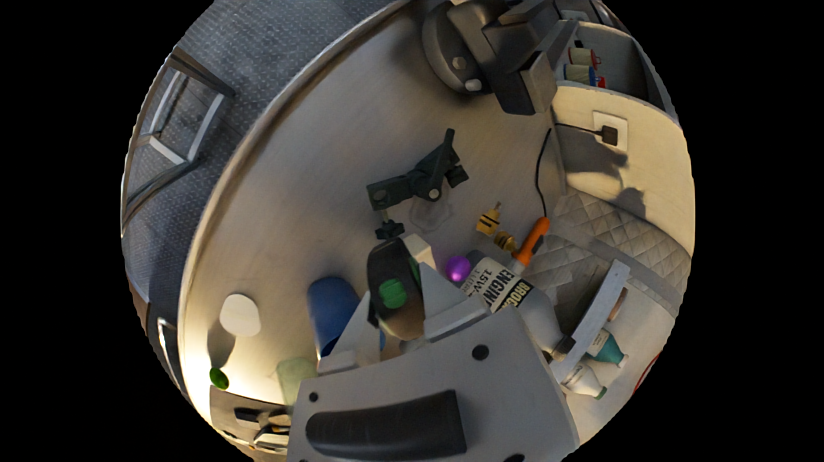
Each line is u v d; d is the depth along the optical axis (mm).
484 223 338
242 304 191
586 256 430
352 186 224
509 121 315
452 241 340
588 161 406
